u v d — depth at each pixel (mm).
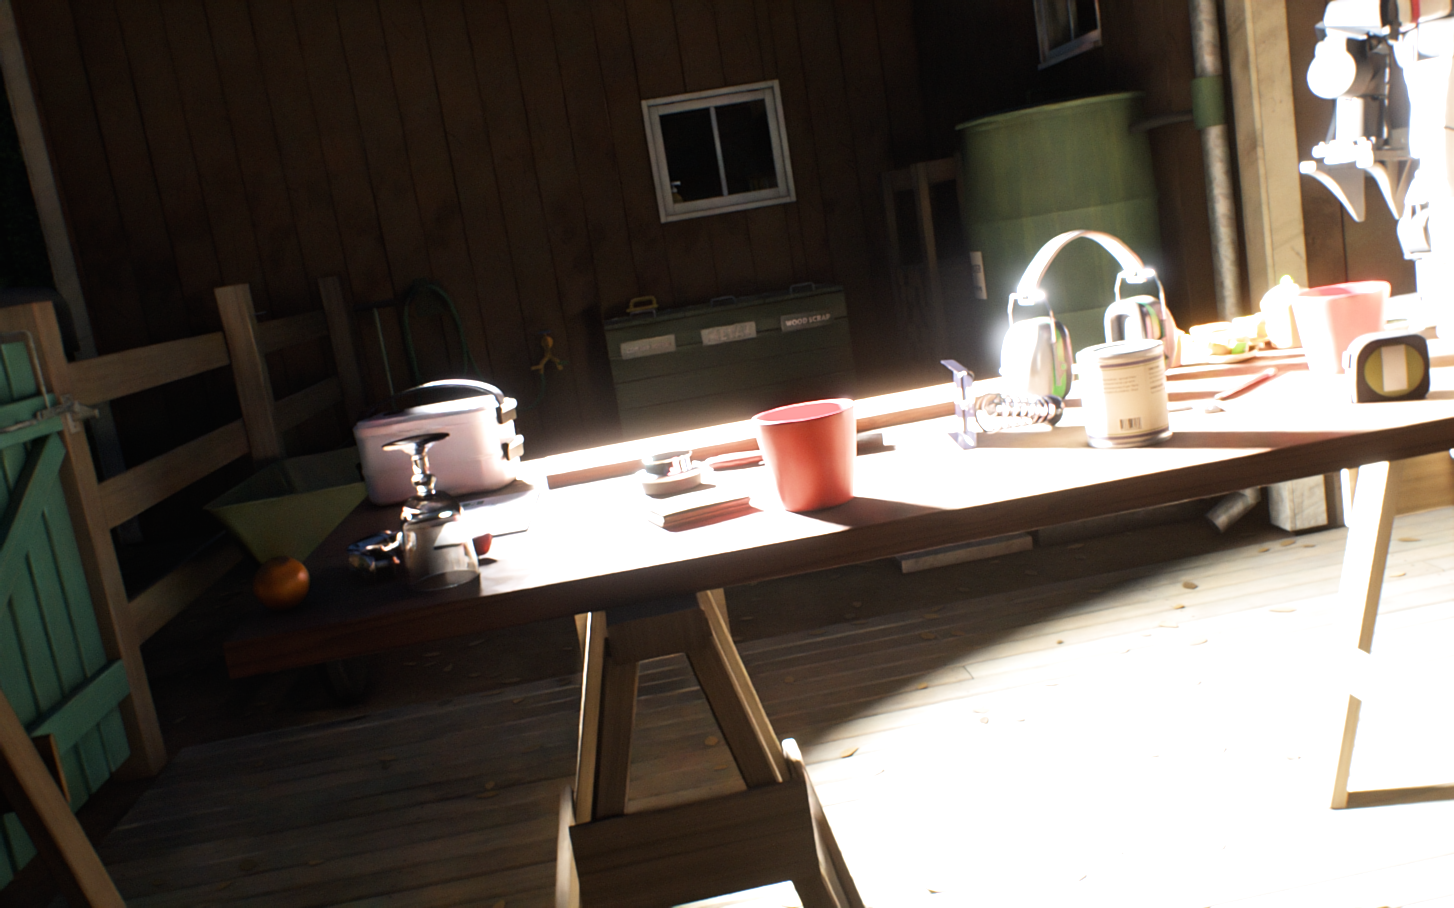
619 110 6361
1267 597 3085
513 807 2598
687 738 2808
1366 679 1959
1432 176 1810
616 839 1211
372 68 6212
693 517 1324
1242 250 3537
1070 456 1343
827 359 6181
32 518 2738
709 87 6389
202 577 3967
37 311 2935
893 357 6695
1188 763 2310
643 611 1158
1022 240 3664
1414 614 2826
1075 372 1905
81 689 2842
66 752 2776
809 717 2813
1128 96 3604
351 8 6161
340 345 6295
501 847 2436
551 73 6301
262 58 6154
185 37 6104
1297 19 3308
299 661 1160
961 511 1203
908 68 6476
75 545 2995
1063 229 3608
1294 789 2154
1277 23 3286
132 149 6156
